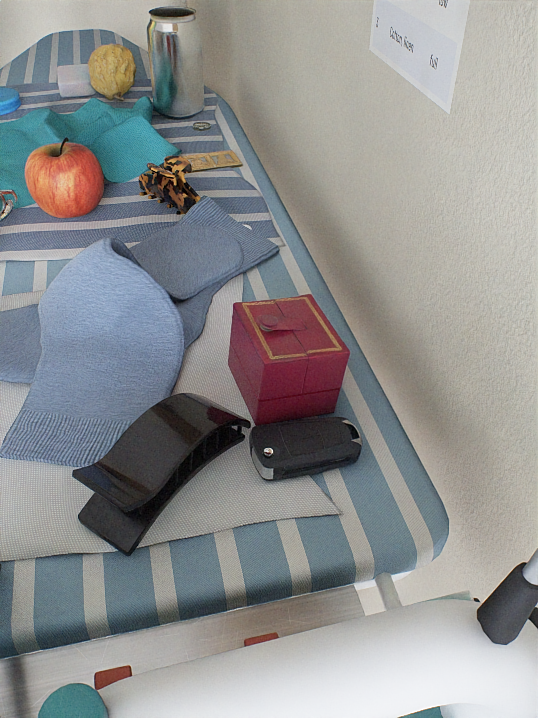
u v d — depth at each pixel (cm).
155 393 43.6
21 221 62.6
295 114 66.9
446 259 39.1
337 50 52.0
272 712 16.8
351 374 46.2
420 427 46.9
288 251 58.8
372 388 45.2
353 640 17.8
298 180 69.7
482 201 34.1
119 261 44.1
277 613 34.0
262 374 38.7
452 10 33.8
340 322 50.9
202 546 35.5
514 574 17.2
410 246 43.9
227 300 52.6
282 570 34.5
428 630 17.9
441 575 47.1
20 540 35.5
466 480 40.9
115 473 34.9
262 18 74.5
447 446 42.9
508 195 31.7
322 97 57.5
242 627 33.4
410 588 54.0
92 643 32.7
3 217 61.9
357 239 54.1
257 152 88.3
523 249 31.1
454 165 36.4
